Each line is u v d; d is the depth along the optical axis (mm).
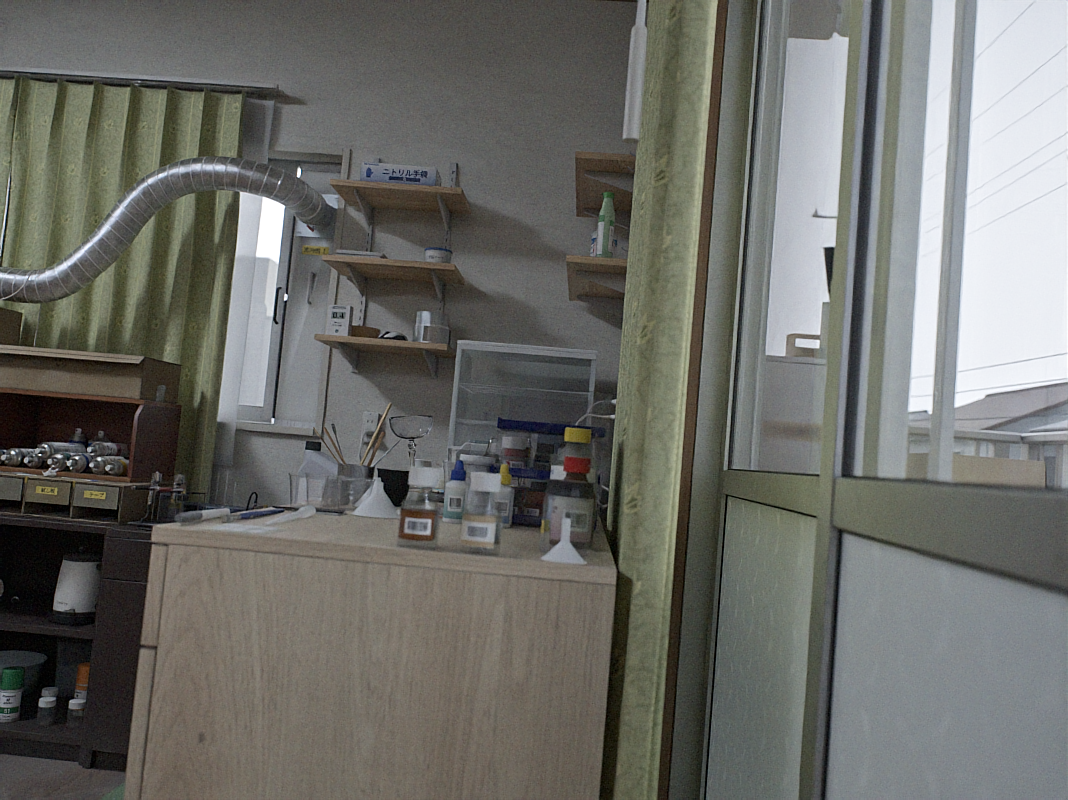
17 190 2882
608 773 836
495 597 822
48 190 2862
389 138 2920
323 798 817
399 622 824
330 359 2880
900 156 748
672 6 884
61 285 2602
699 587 1547
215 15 2979
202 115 2852
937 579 532
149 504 2376
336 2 2961
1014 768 424
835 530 730
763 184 1433
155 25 2988
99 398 2508
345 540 855
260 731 824
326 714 822
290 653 827
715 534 1540
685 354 882
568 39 2913
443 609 823
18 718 2338
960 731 485
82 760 2243
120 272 2852
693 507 1557
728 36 1611
